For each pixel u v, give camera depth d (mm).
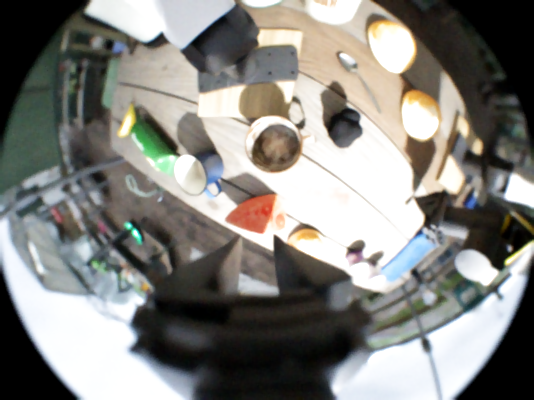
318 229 323
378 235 297
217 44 67
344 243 331
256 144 225
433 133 122
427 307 732
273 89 183
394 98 144
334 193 270
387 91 142
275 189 292
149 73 182
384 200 249
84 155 1406
